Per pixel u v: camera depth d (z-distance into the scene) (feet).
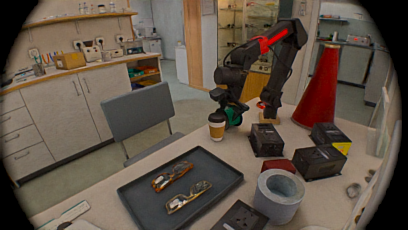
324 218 1.212
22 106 3.810
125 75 5.577
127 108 2.964
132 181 1.569
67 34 5.299
